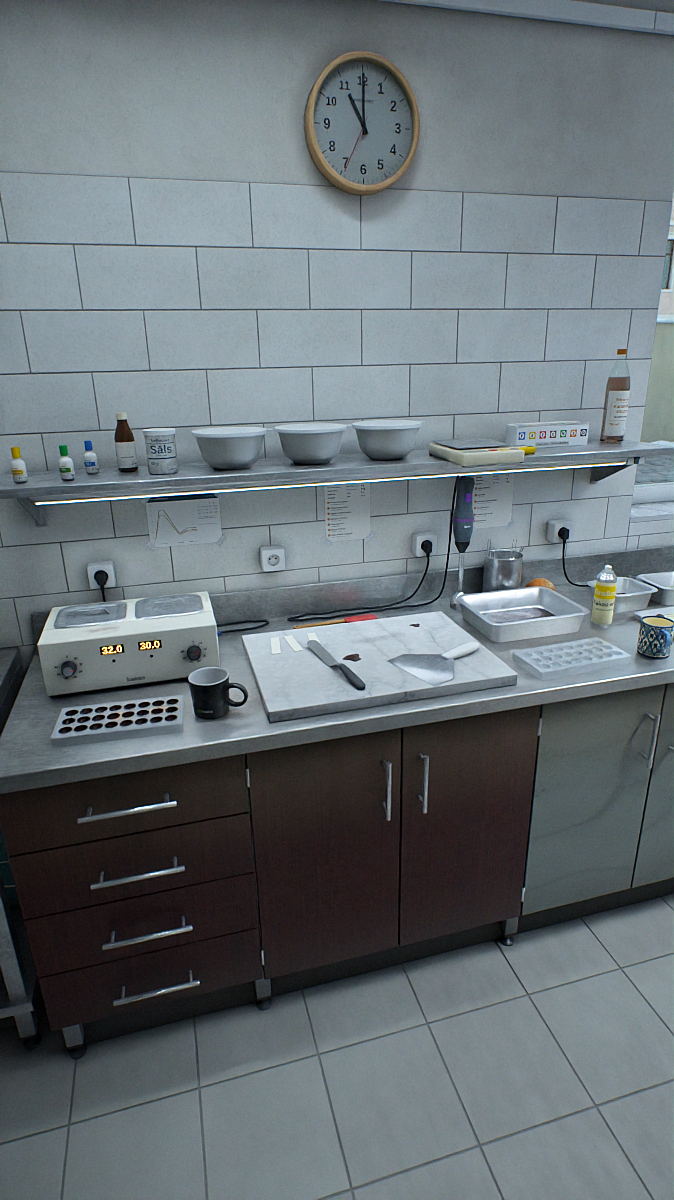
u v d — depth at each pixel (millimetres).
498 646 1812
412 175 1757
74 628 1610
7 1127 1502
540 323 1983
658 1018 1715
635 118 1860
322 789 1525
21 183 1537
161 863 1476
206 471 1680
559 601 1997
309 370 1851
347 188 1692
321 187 1706
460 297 1894
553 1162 1411
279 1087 1573
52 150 1535
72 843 1400
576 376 2072
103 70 1510
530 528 2213
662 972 1844
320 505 1991
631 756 1757
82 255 1616
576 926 2002
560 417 2104
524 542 2224
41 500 1531
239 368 1801
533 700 1565
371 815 1589
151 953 1553
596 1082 1566
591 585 2088
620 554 2326
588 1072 1589
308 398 1875
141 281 1669
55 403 1709
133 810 1364
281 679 1584
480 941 1946
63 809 1368
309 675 1601
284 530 1987
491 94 1742
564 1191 1361
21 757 1341
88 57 1495
